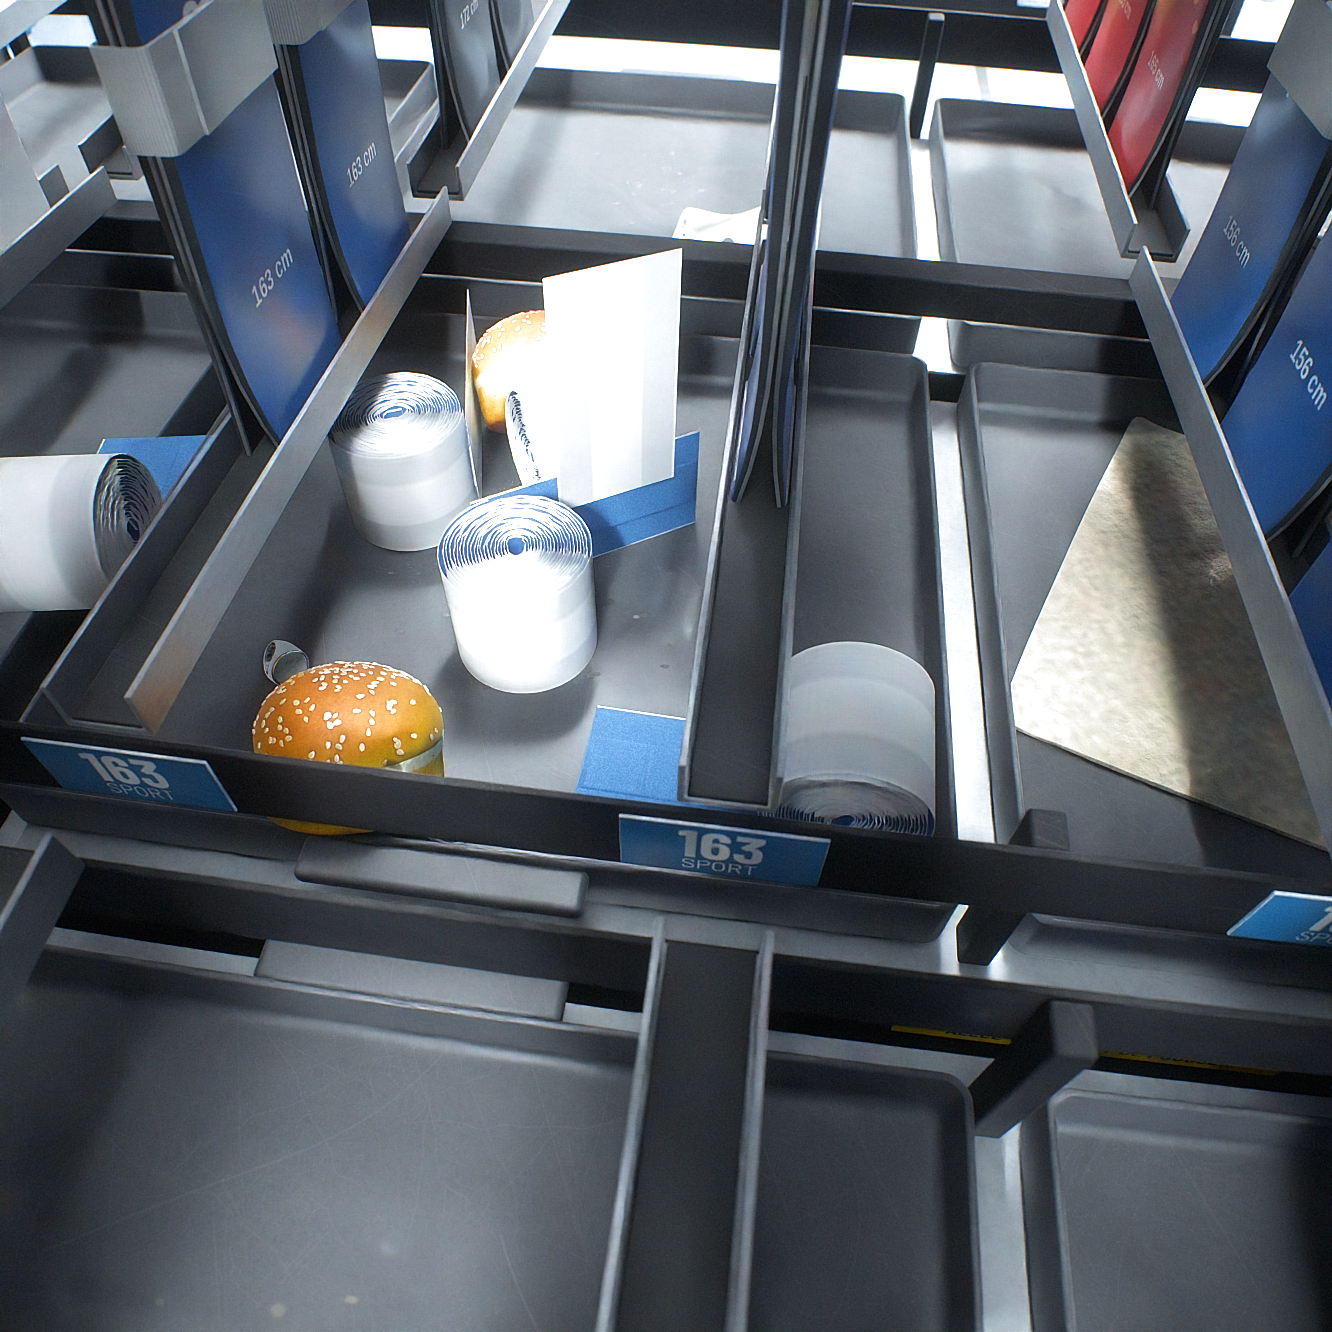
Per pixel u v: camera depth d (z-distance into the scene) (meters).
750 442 0.458
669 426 0.584
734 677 0.422
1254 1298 0.383
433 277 0.779
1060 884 0.393
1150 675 0.579
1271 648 0.437
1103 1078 0.442
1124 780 0.538
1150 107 0.683
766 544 0.476
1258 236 0.510
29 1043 0.438
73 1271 0.382
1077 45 0.865
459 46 0.699
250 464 0.507
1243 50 0.956
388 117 1.055
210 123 0.398
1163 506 0.675
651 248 0.705
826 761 0.441
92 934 0.475
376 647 0.588
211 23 0.391
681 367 0.755
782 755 0.372
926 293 0.694
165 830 0.489
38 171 0.972
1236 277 0.531
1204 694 0.570
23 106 1.073
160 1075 0.431
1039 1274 0.378
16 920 0.330
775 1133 0.422
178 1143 0.414
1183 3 0.637
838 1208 0.404
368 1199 0.402
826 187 0.967
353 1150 0.414
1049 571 0.638
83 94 1.093
